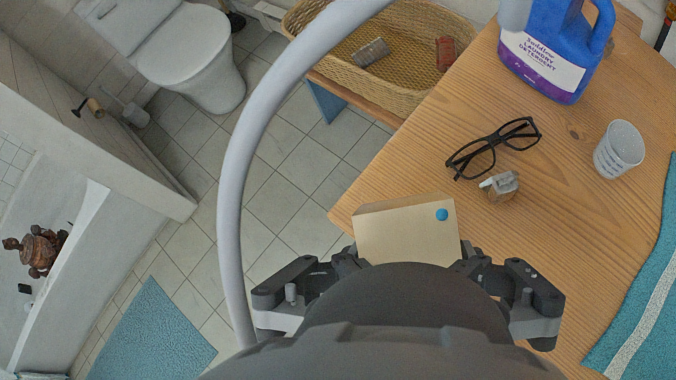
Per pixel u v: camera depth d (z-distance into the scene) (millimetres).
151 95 1879
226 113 1705
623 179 384
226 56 1337
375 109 1028
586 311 354
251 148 60
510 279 172
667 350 292
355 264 174
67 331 1354
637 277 338
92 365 1475
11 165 1332
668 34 400
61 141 859
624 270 352
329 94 1404
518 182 422
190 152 1689
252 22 1880
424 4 905
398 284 94
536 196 411
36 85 887
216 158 1639
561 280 374
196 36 1289
